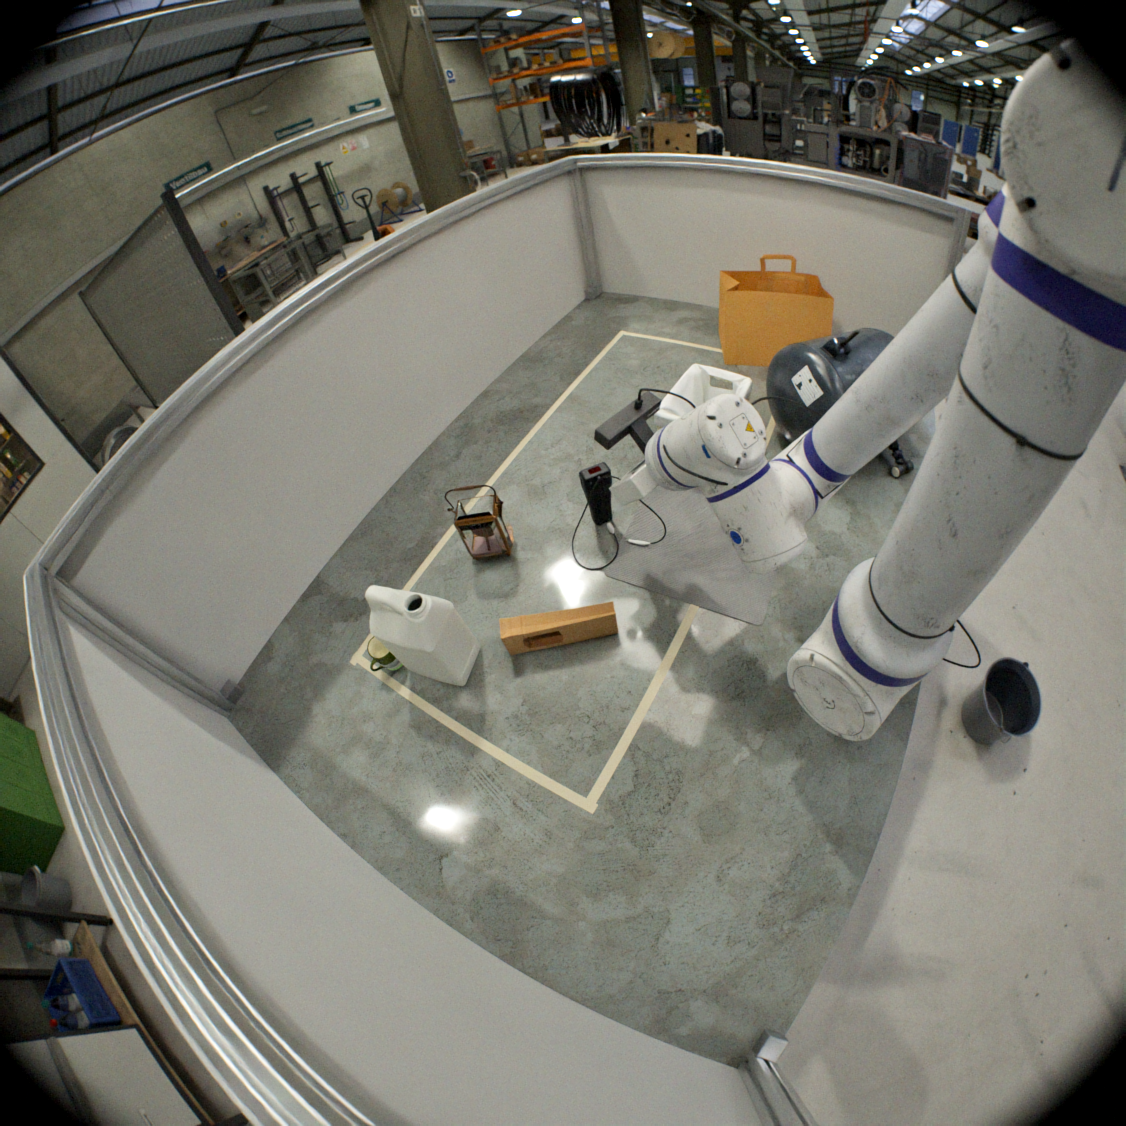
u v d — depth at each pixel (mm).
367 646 882
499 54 7626
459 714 846
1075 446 179
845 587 491
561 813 716
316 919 389
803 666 559
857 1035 826
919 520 330
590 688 835
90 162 2750
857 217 981
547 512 1084
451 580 1023
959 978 817
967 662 1475
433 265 1051
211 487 781
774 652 806
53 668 315
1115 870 755
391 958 405
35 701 2249
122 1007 880
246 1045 130
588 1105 251
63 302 3424
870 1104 645
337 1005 258
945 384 356
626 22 5826
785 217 1116
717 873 614
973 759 1261
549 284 1485
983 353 207
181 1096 667
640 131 5569
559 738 792
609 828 689
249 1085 115
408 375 1142
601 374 1364
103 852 203
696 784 705
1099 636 1298
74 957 984
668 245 1417
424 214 7422
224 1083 112
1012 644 1447
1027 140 89
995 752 1241
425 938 520
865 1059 760
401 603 737
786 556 586
